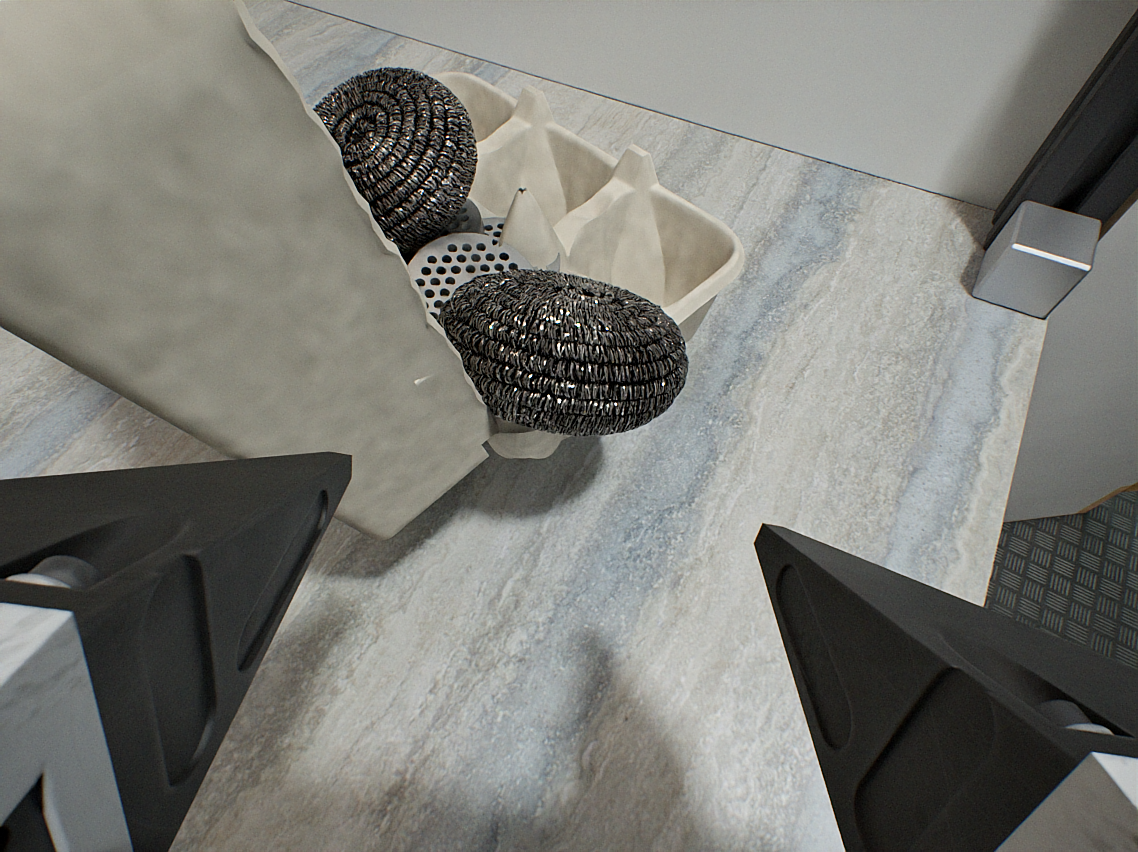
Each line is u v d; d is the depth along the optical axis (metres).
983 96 0.322
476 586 0.245
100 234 0.079
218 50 0.074
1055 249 0.291
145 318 0.090
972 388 0.292
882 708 0.072
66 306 0.082
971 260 0.339
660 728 0.216
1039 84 0.307
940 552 0.249
